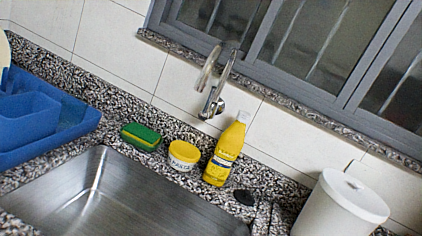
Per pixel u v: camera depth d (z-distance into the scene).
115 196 0.855
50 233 0.687
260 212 0.787
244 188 0.861
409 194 0.760
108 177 0.848
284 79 0.799
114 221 0.790
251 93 0.802
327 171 0.717
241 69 0.814
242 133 0.755
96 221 0.767
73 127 0.698
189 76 0.838
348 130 0.737
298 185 0.815
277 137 0.815
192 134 0.862
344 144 0.770
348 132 0.737
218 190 0.799
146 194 0.828
